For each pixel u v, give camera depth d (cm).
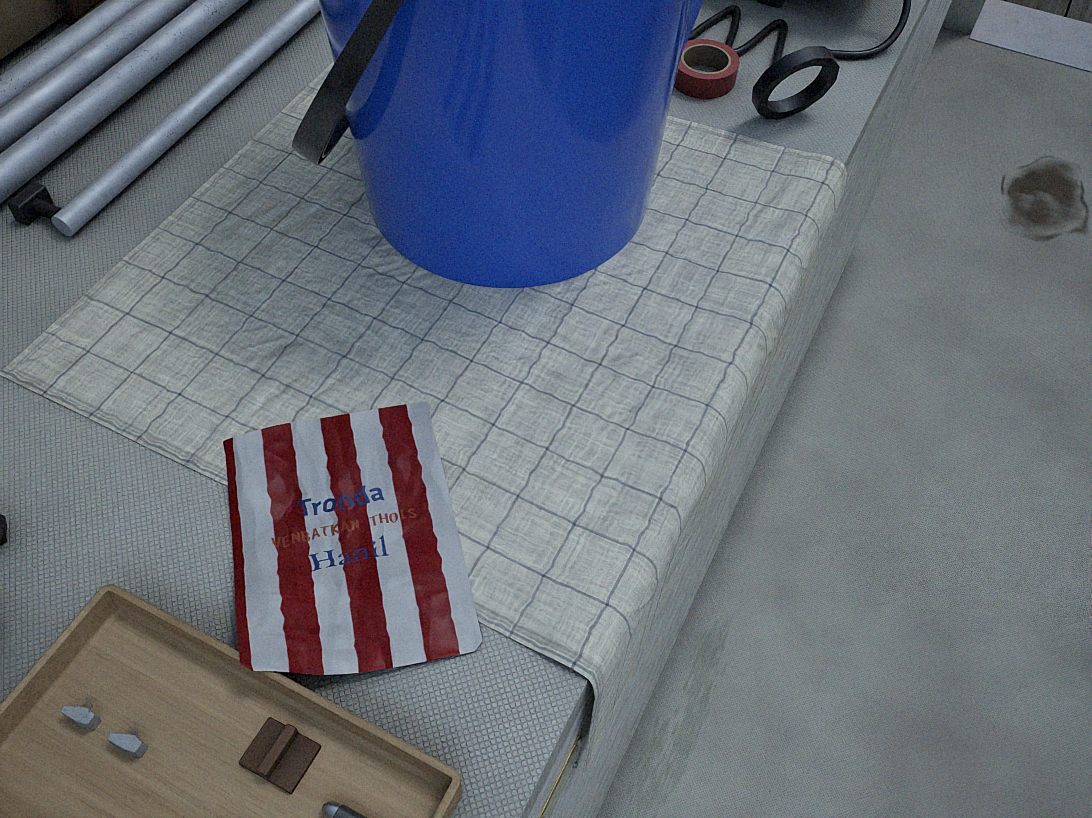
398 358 64.2
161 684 50.8
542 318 66.5
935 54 231.2
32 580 54.6
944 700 139.5
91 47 78.6
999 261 191.4
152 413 61.3
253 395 62.2
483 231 63.3
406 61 53.6
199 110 76.9
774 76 74.4
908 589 149.6
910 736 136.4
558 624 53.3
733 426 65.0
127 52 80.8
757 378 68.6
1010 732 137.0
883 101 91.1
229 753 48.8
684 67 80.6
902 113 147.0
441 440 60.5
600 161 60.3
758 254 70.2
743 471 129.7
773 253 70.2
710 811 130.0
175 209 72.2
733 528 155.2
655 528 56.9
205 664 51.5
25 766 48.3
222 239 70.4
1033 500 159.4
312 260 69.3
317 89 80.8
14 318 65.7
